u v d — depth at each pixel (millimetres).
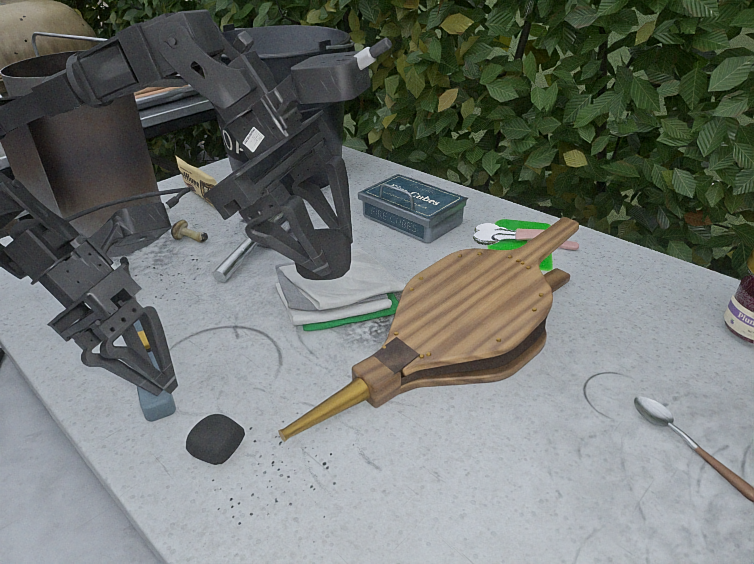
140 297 739
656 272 764
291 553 440
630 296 719
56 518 563
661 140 865
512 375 601
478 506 471
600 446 521
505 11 966
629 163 963
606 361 618
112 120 741
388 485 491
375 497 481
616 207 1416
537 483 489
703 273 760
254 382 602
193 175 959
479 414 558
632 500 472
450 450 521
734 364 608
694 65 1362
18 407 694
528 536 447
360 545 444
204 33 415
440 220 829
